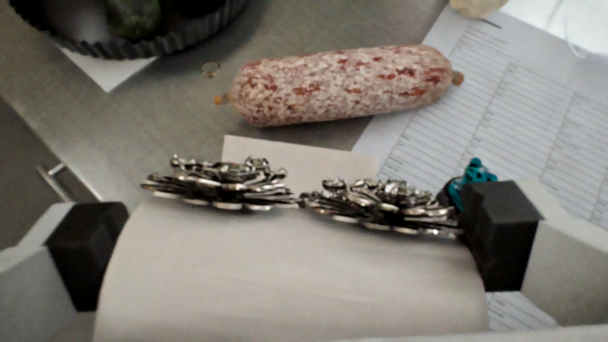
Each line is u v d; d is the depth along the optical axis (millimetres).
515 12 488
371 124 417
